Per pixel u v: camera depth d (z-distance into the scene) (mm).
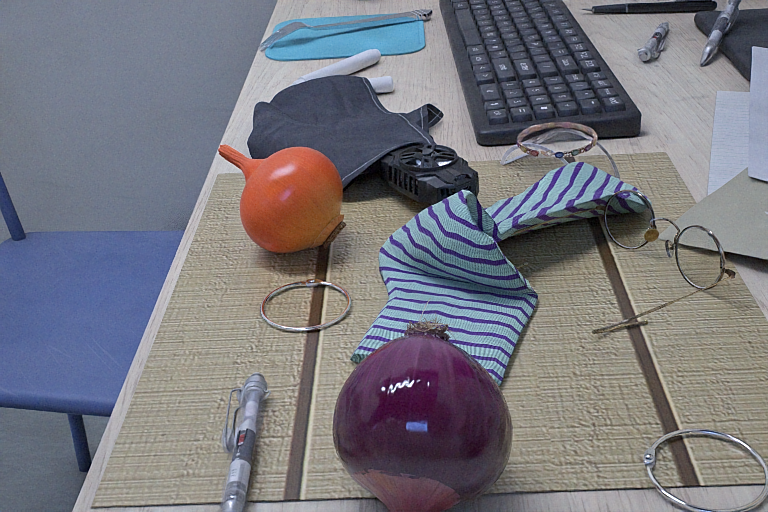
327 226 642
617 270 620
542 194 698
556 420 496
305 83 905
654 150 781
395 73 982
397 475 403
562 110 808
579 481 457
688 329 559
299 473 473
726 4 1123
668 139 799
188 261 664
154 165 1640
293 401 522
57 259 1276
